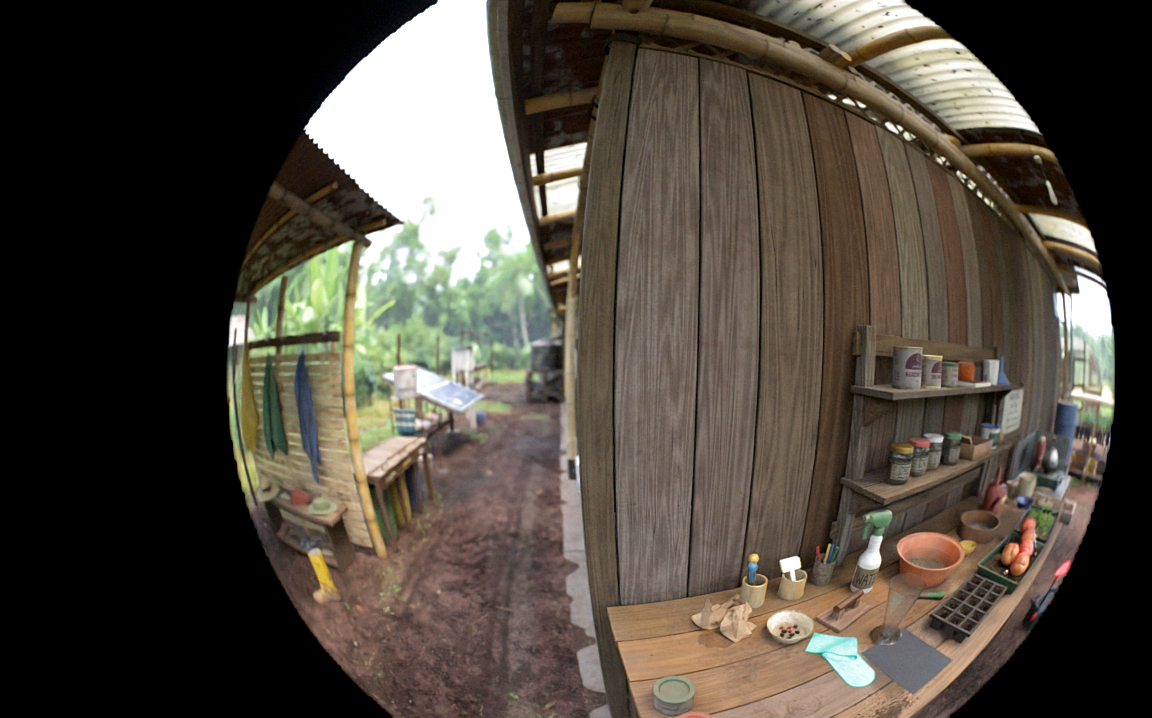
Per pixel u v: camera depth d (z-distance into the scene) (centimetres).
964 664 37.1
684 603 91.1
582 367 83.2
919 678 41.9
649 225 84.9
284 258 127.7
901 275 109.8
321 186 89.2
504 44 80.9
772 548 103.1
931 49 54.0
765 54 81.9
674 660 66.7
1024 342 156.7
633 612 86.0
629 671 62.0
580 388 83.4
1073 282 207.9
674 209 86.2
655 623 81.5
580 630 162.4
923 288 114.1
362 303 1082.6
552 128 166.7
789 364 98.3
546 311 3457.9
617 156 80.4
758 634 75.4
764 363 96.1
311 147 53.2
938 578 76.7
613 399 92.1
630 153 81.7
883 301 107.5
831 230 99.7
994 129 83.7
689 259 88.3
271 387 130.7
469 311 3701.8
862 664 55.2
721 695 53.9
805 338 99.2
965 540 98.8
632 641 73.4
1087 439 199.8
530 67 99.8
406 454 242.9
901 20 44.7
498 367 1850.7
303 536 139.1
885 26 55.9
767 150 91.8
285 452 139.7
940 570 74.4
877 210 105.2
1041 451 156.7
